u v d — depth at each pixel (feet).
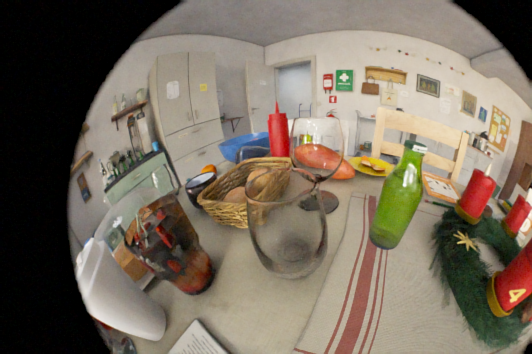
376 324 0.404
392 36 3.285
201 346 0.272
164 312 0.330
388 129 7.083
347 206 0.964
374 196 1.049
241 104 6.615
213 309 0.424
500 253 0.447
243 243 0.715
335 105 7.319
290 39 4.922
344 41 4.442
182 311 0.373
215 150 5.020
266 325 0.412
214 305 0.439
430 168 6.107
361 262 0.624
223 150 1.356
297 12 2.277
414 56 3.660
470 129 4.568
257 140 1.387
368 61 4.939
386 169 1.445
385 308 0.449
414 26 1.841
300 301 0.496
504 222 0.429
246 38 3.828
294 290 0.532
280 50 5.591
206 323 0.368
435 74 3.809
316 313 0.453
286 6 1.731
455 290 0.375
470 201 0.483
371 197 1.037
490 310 0.192
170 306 0.367
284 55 5.824
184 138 3.490
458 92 3.714
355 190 1.128
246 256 0.652
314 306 0.481
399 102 5.857
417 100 5.326
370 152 6.894
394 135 7.147
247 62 4.524
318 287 0.543
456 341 0.249
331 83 6.384
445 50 2.356
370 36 3.756
